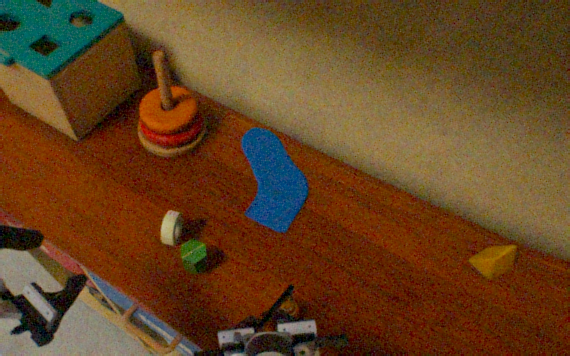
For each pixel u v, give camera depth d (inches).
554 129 20.48
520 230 25.46
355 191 27.40
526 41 18.65
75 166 28.99
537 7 17.92
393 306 23.54
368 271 24.61
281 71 26.72
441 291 23.91
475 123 21.95
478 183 24.52
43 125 30.92
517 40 18.74
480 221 26.54
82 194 27.82
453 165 24.54
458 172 24.71
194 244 23.87
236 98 31.21
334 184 27.72
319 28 22.94
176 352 50.68
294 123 29.56
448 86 21.29
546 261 24.67
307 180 27.94
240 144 29.61
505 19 18.46
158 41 31.63
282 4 23.20
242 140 29.57
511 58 19.22
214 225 26.41
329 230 26.02
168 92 26.69
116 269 25.07
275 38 25.11
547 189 22.72
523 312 23.25
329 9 21.86
